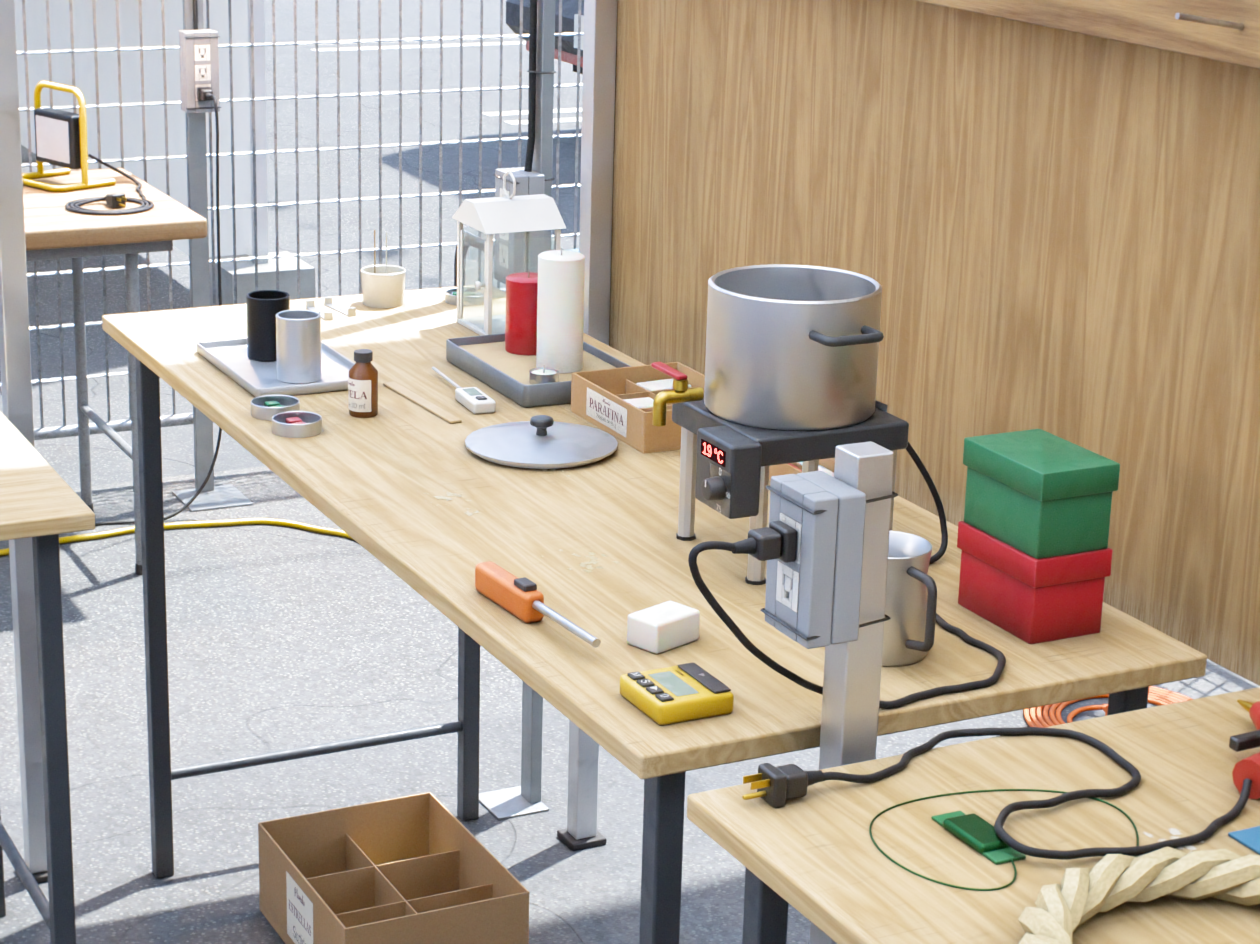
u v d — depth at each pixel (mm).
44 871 3686
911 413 2913
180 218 4770
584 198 3564
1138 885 1796
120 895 3646
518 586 2352
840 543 1991
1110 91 2512
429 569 2488
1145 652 2317
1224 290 2388
